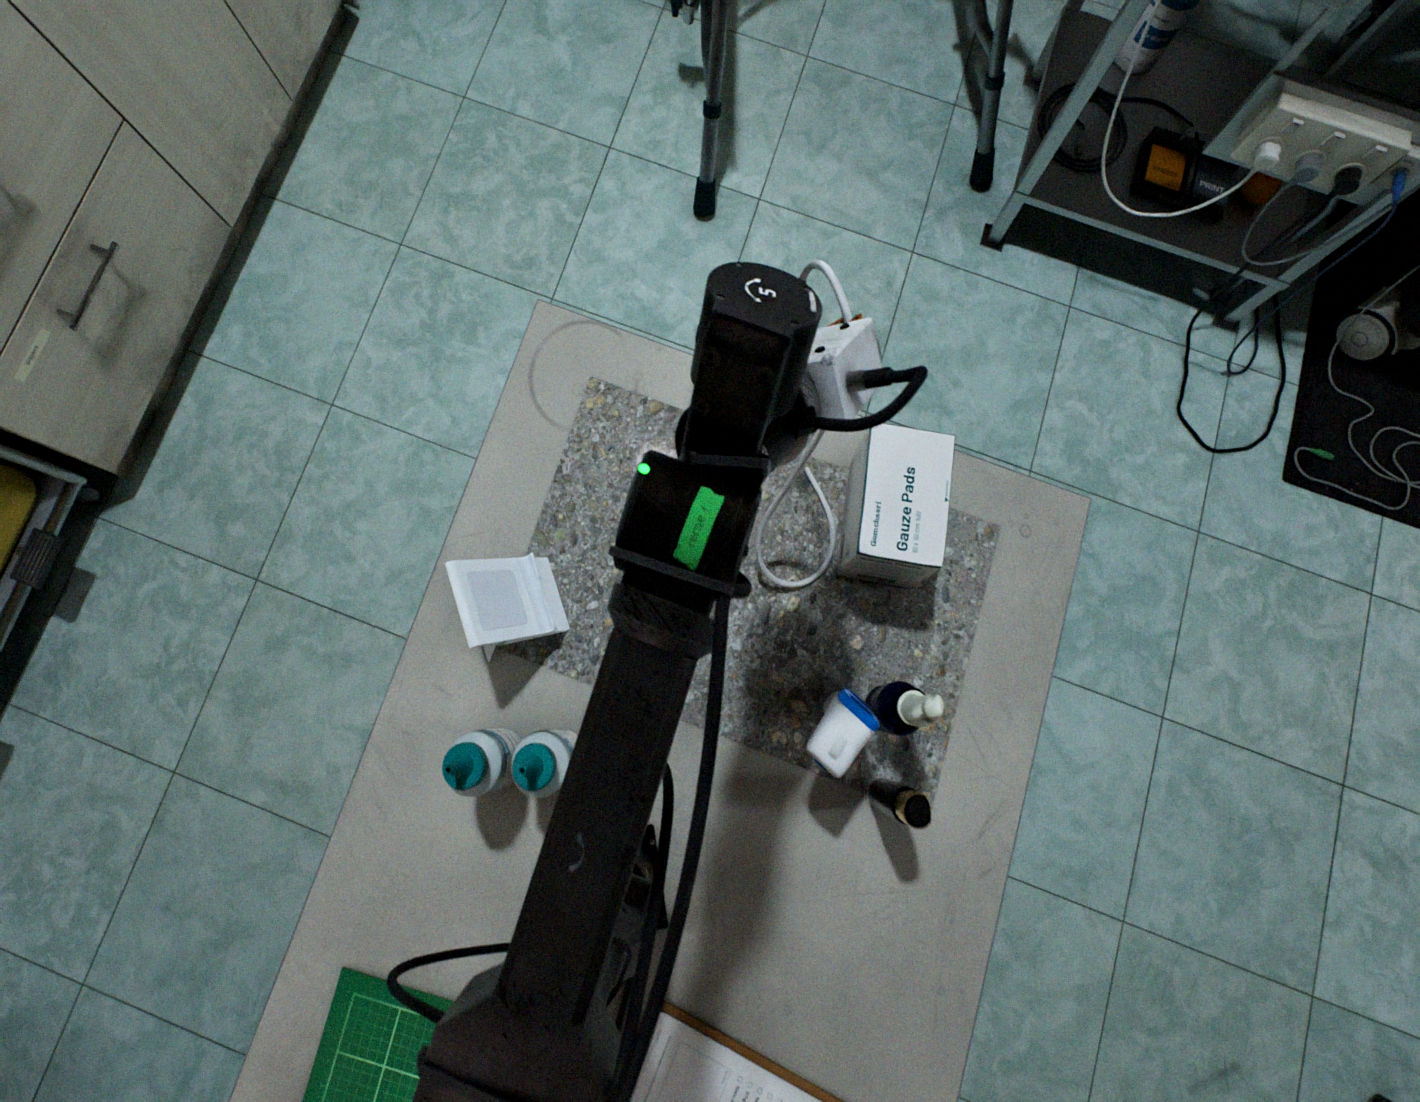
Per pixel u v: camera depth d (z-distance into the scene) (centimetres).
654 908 35.1
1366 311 156.5
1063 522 80.2
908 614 78.1
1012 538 79.8
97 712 149.9
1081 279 169.3
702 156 160.1
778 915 72.7
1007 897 144.8
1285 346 166.6
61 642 152.4
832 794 74.8
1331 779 149.4
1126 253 170.6
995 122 160.9
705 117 153.4
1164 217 153.2
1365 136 117.0
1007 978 142.1
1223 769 149.6
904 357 165.4
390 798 74.4
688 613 30.6
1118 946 143.5
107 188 129.5
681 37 180.3
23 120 113.7
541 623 73.6
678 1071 69.7
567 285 168.0
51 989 140.4
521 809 74.3
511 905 72.6
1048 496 80.7
